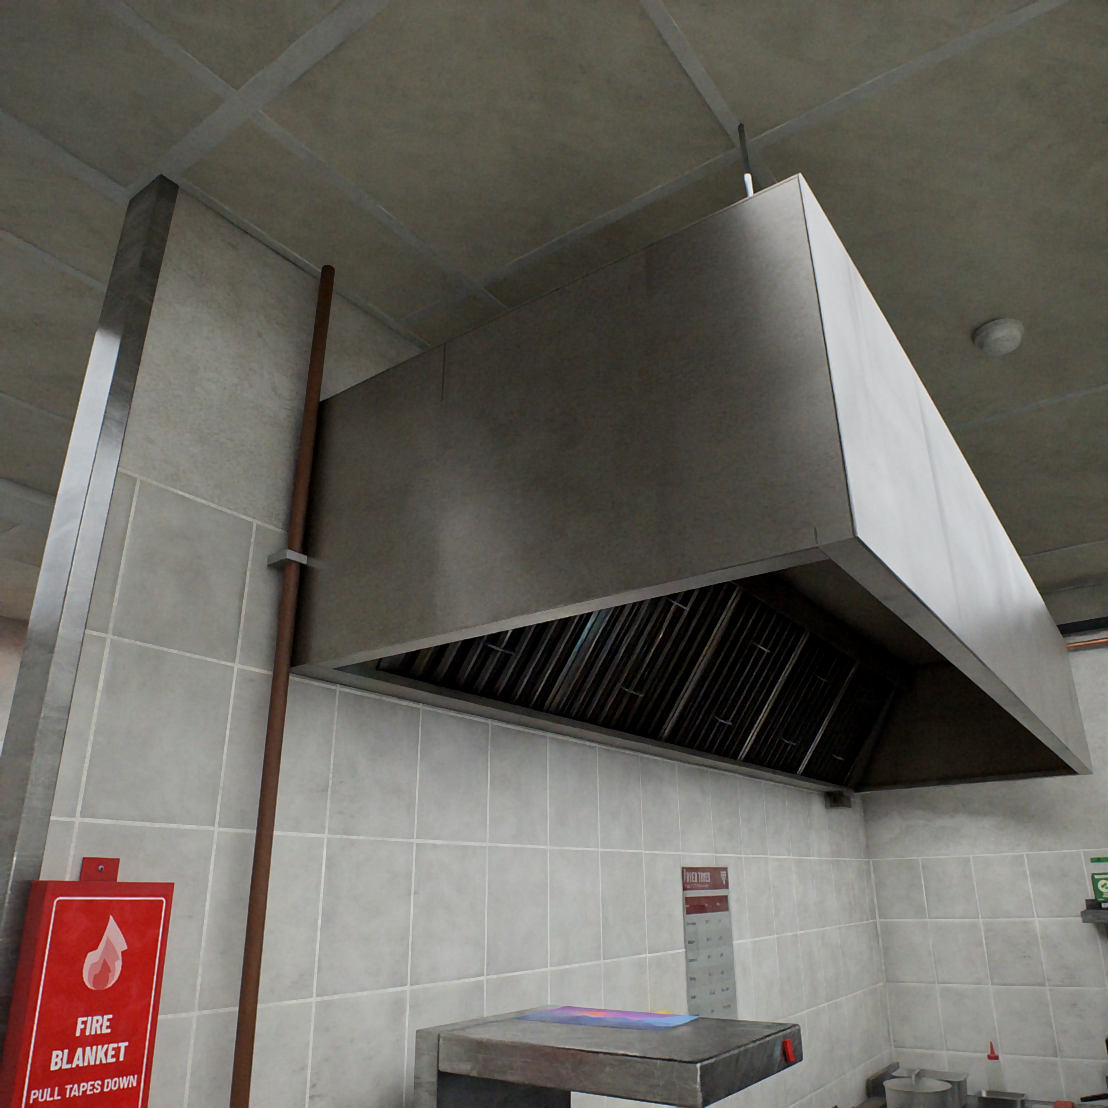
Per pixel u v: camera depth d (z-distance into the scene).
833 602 2.677
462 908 1.618
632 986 2.017
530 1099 1.421
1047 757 3.097
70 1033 0.976
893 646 3.189
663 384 1.085
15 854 1.013
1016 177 1.444
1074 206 1.506
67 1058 0.966
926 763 3.341
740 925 2.546
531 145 1.382
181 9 1.145
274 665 1.349
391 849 1.508
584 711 1.954
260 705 1.354
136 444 1.279
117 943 1.045
